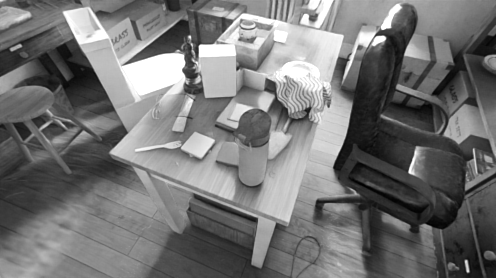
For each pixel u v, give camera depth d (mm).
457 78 1904
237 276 1280
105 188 1557
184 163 773
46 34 1367
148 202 1512
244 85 988
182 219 1343
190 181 734
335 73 2470
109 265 1283
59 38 1433
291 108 888
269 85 1029
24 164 1638
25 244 1331
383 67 731
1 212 1434
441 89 2278
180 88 1000
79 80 2208
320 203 1499
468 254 1177
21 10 1316
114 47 2025
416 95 1203
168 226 1426
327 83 1065
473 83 1611
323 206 1512
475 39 1767
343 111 2121
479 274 1090
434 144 1203
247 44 1103
